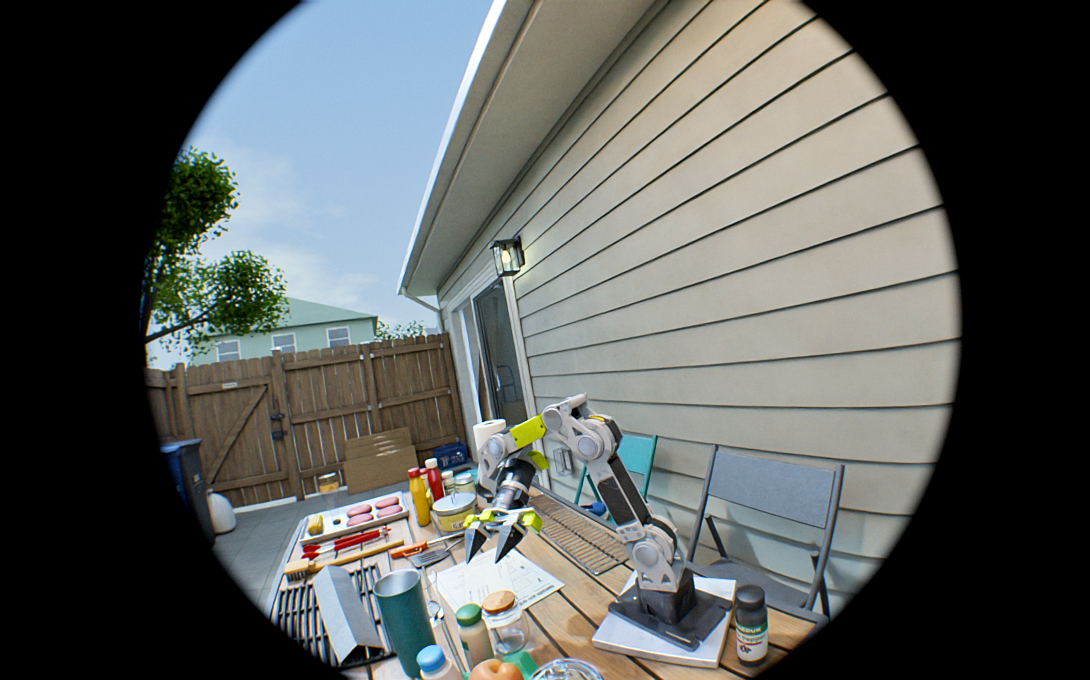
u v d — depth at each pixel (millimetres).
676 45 1194
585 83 1668
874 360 817
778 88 915
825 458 949
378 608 679
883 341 789
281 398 3918
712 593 570
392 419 4695
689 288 1326
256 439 3772
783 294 1012
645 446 1475
